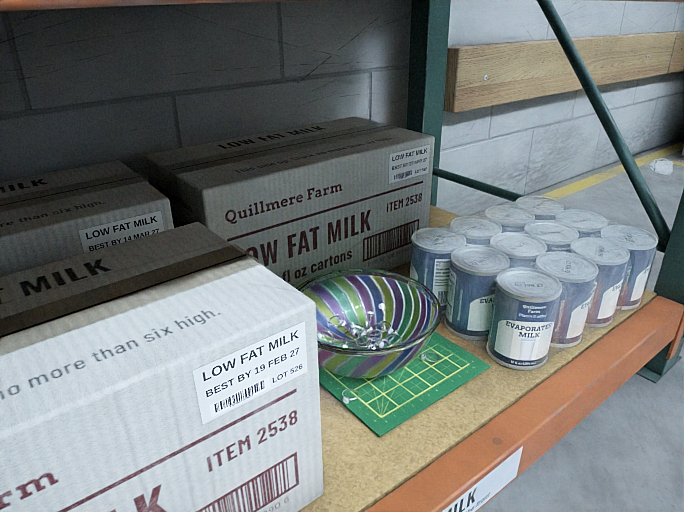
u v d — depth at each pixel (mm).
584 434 699
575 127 1584
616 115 1726
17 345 320
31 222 500
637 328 685
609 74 1524
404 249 839
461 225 749
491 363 621
